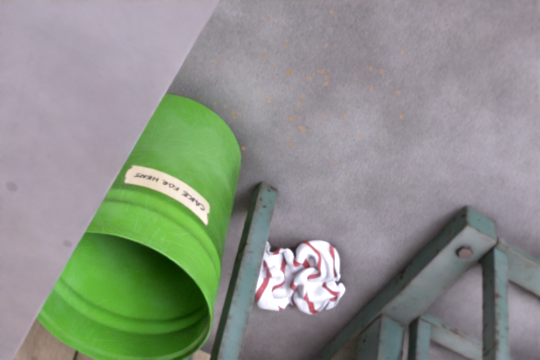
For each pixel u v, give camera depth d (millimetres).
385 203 1426
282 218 1484
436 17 1198
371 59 1260
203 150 1295
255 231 1364
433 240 1453
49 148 236
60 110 227
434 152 1345
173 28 206
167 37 208
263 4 1232
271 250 1536
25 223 257
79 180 242
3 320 288
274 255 1501
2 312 286
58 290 1299
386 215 1442
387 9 1204
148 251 1429
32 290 276
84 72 218
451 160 1349
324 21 1233
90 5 205
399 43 1235
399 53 1245
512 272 1411
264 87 1322
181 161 1253
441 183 1381
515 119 1281
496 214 1402
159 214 1162
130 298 1364
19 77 223
